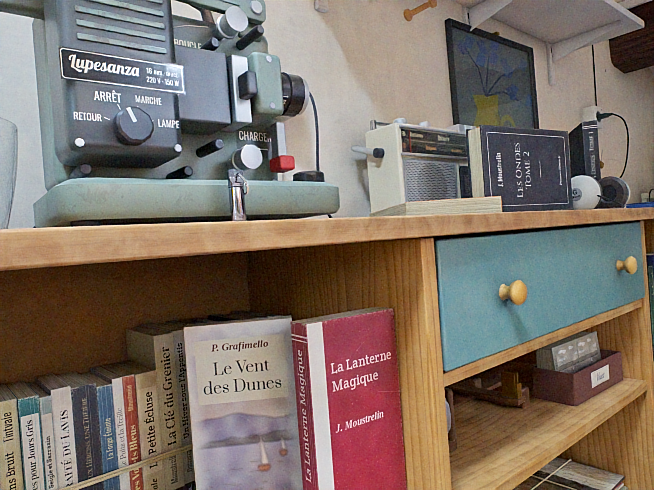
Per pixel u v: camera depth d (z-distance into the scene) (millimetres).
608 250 811
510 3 1207
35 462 483
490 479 602
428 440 513
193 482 592
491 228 560
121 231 297
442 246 523
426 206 595
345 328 496
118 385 538
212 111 483
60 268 602
